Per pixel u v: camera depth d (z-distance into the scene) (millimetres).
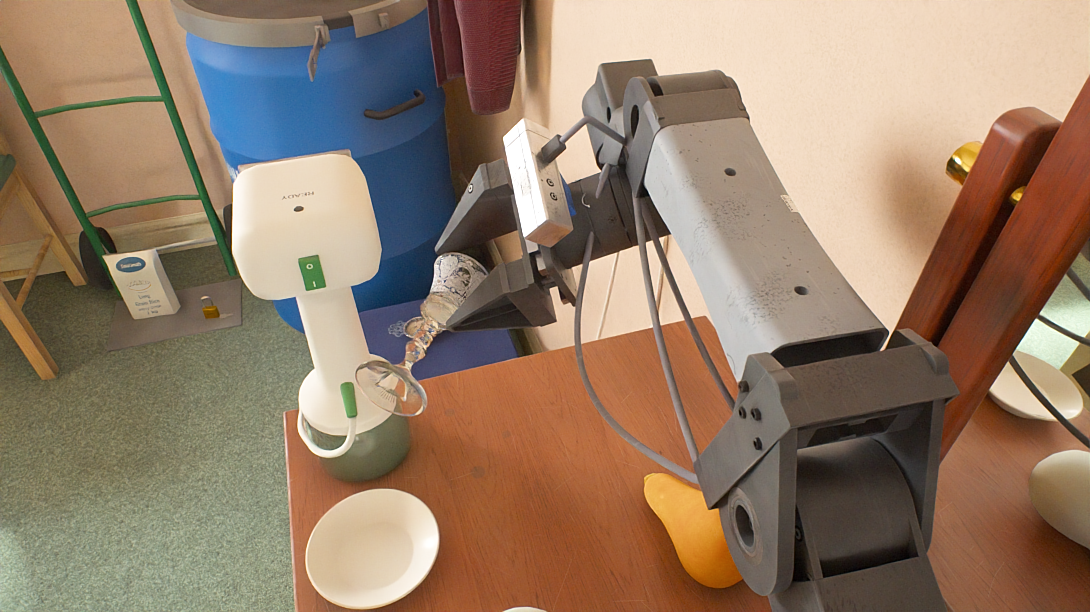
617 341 805
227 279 2250
